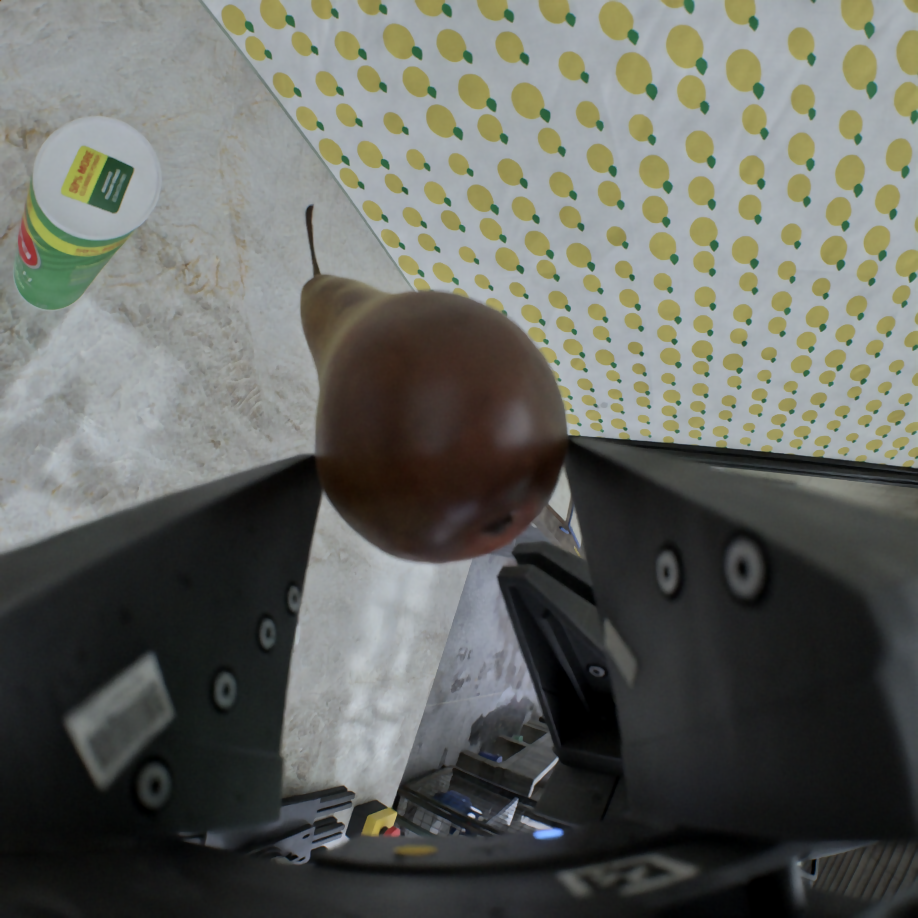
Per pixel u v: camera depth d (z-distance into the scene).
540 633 0.130
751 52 0.187
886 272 0.291
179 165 0.277
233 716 0.055
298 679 0.479
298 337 0.443
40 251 0.132
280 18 0.246
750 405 0.588
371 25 0.253
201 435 0.354
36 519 0.222
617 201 0.375
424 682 0.754
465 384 0.077
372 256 0.527
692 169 0.309
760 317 0.434
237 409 0.387
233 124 0.309
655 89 0.252
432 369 0.077
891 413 0.452
